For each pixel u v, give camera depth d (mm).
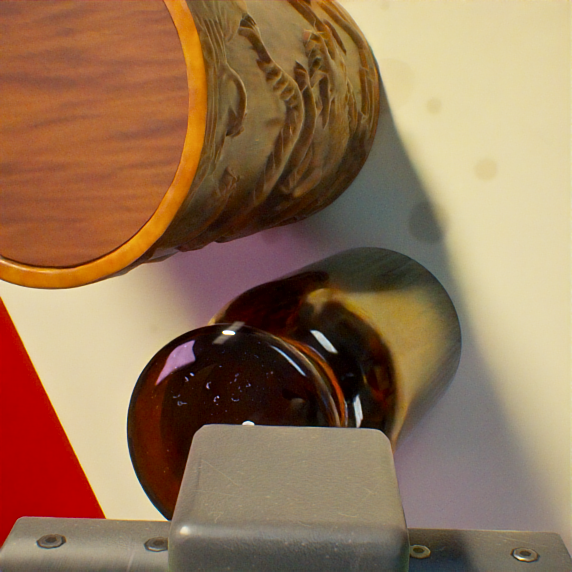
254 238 395
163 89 239
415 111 364
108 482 439
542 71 346
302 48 302
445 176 364
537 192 353
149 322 418
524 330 363
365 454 151
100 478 440
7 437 821
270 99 274
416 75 362
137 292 418
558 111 347
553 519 371
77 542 166
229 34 249
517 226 358
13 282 261
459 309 370
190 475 143
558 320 358
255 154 273
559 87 345
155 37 238
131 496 436
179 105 239
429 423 382
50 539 166
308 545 129
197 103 234
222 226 289
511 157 355
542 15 343
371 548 129
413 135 366
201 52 232
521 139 352
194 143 236
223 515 132
